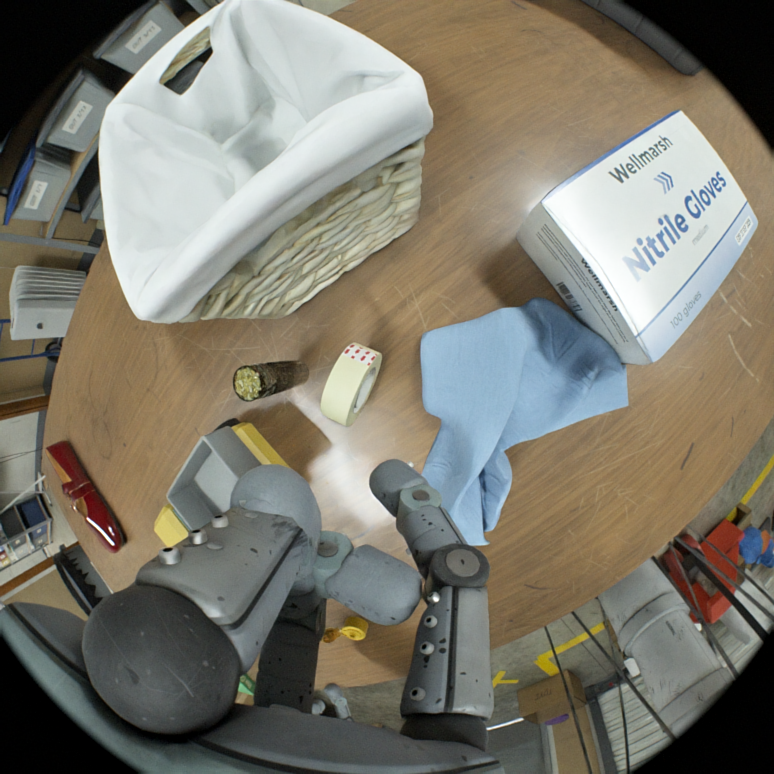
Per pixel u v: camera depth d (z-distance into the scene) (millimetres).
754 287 140
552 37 138
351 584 58
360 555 64
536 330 199
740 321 153
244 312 179
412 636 267
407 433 233
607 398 198
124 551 366
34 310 761
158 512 314
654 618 248
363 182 119
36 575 735
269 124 196
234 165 207
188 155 169
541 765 689
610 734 591
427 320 218
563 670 1063
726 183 89
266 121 192
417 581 60
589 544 217
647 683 177
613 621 328
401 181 134
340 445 245
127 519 340
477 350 183
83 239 1067
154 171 129
